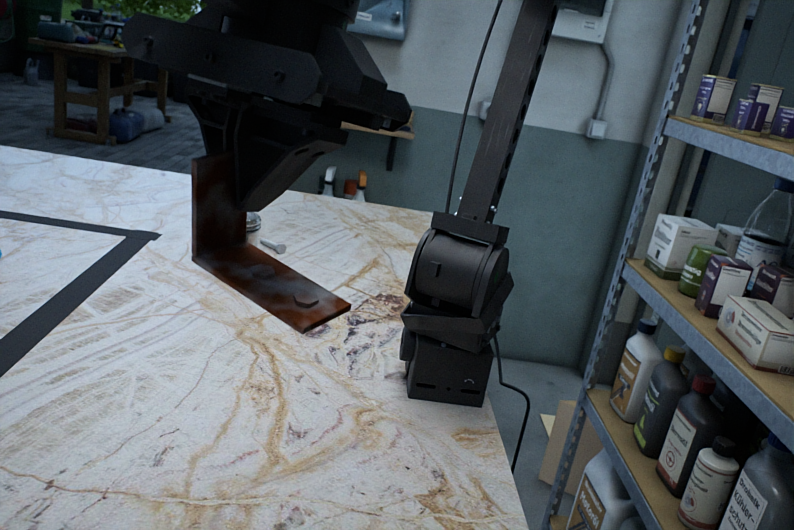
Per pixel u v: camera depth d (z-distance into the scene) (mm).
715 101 1400
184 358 744
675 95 1499
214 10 328
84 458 561
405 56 2569
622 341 2849
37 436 578
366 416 694
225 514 527
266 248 1136
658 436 1439
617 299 1659
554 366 3008
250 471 581
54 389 647
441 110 2638
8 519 486
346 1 307
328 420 676
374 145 2679
